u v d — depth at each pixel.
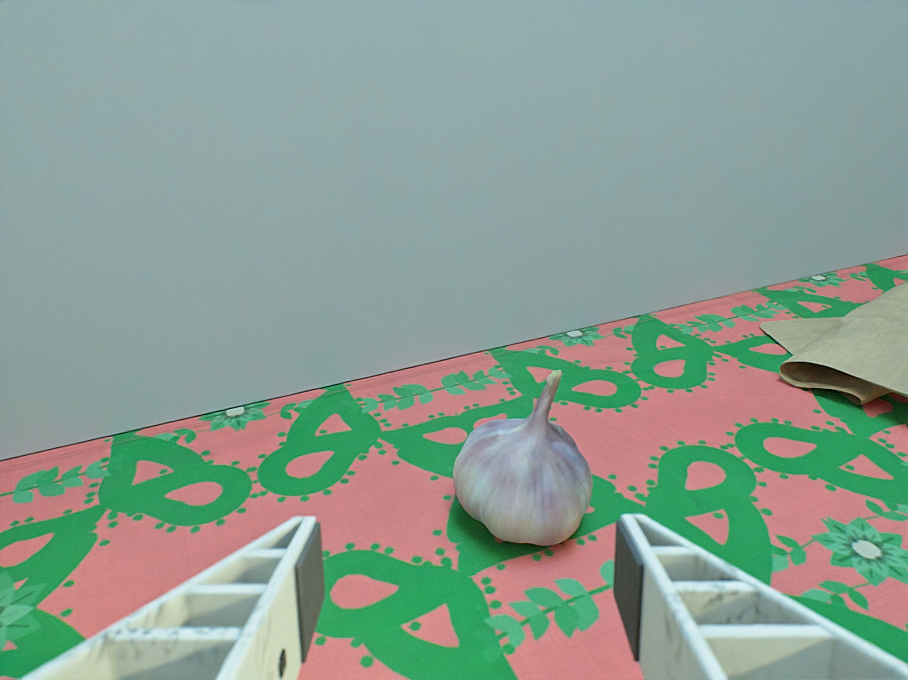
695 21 0.388
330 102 0.327
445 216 0.375
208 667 0.098
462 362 0.411
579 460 0.270
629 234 0.431
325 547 0.277
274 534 0.129
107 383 0.339
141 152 0.304
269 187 0.332
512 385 0.386
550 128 0.379
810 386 0.370
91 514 0.298
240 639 0.096
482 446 0.270
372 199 0.355
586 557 0.269
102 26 0.280
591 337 0.436
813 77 0.439
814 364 0.392
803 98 0.442
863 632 0.235
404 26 0.327
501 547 0.275
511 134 0.371
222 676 0.088
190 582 0.112
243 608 0.109
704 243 0.459
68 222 0.304
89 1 0.275
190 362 0.352
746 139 0.437
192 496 0.307
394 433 0.347
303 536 0.128
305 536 0.128
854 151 0.480
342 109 0.331
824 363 0.359
